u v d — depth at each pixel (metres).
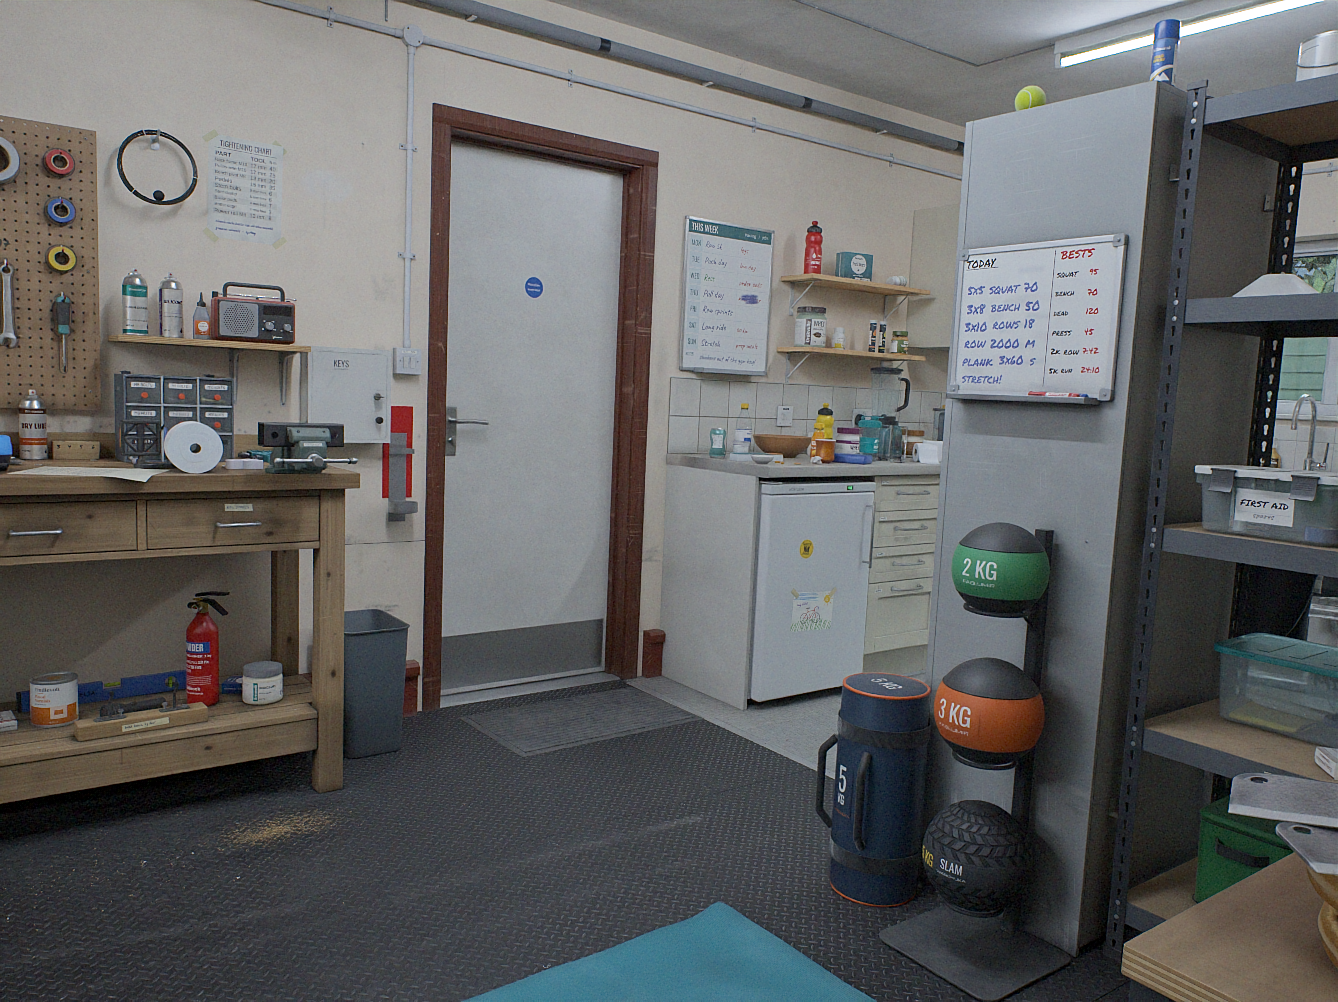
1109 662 2.098
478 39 3.417
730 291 4.169
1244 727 2.130
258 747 2.720
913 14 3.524
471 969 2.012
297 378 3.191
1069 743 2.150
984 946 2.165
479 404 3.687
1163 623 2.214
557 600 3.980
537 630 3.940
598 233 3.901
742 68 4.089
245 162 3.028
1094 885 2.166
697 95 3.973
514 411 3.774
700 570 3.927
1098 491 2.080
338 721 2.832
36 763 2.414
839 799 2.366
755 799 2.923
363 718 3.087
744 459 3.817
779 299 4.347
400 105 3.286
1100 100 2.051
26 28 2.676
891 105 4.615
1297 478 1.851
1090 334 2.073
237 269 3.051
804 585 3.781
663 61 3.777
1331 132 2.108
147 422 2.600
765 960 2.070
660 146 3.898
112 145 2.822
